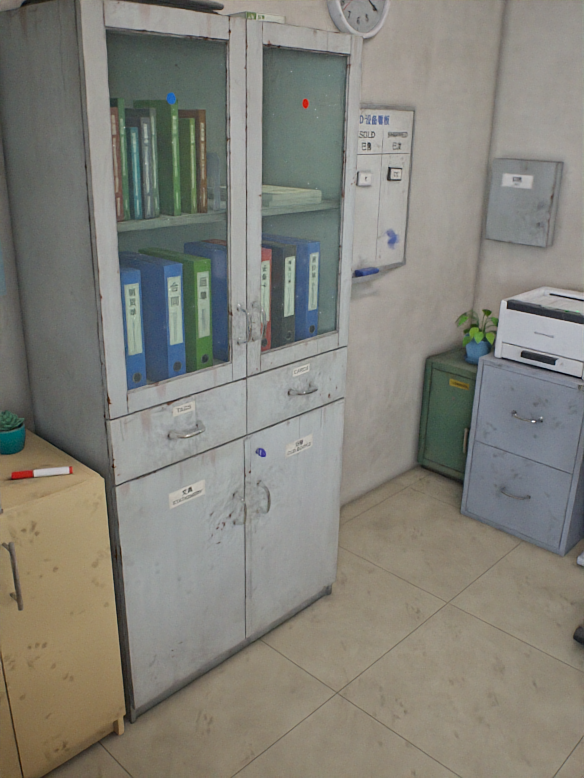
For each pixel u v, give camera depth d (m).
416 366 3.254
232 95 1.624
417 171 2.871
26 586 1.557
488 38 2.991
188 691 2.082
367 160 2.614
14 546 1.462
